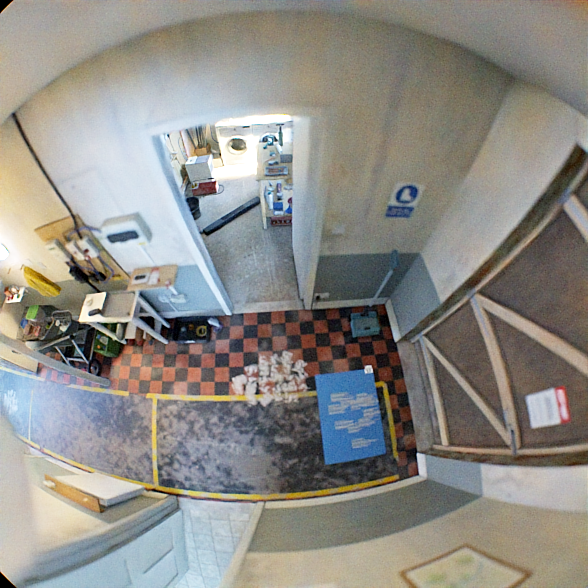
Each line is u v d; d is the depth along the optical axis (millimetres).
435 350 1979
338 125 924
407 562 534
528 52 157
